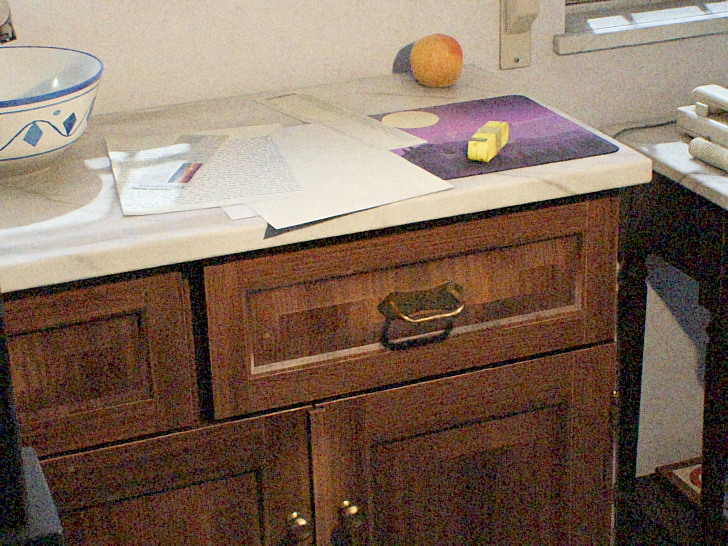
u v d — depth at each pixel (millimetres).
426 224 1723
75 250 1572
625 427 2465
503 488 1890
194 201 1692
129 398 1666
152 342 1651
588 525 1958
